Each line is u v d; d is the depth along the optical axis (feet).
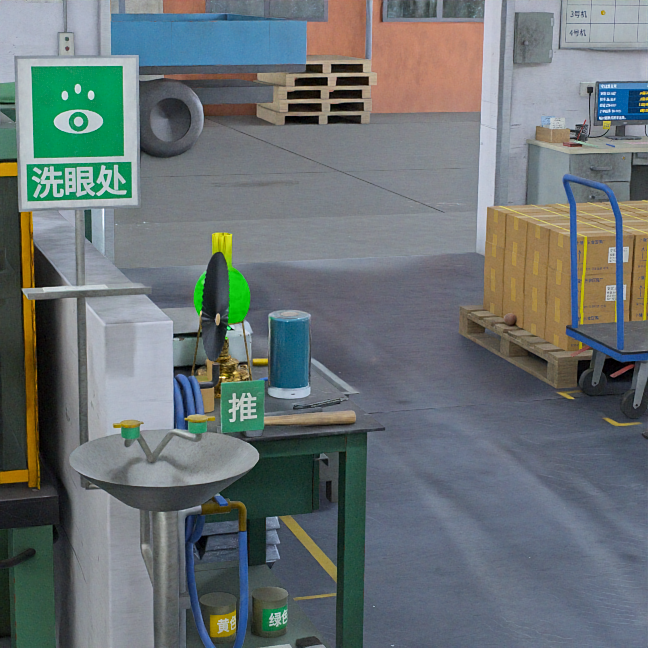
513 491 18.326
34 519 10.182
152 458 8.741
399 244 34.282
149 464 8.757
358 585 11.647
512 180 32.521
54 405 10.851
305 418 11.248
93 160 8.530
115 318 8.970
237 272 12.037
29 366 10.163
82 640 10.249
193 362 12.096
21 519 10.155
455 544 16.628
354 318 27.103
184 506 8.240
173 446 8.844
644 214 24.875
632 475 18.962
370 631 14.436
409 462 19.335
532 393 22.525
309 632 12.798
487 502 17.939
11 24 28.747
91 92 8.448
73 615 10.564
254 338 13.933
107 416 8.952
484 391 22.594
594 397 22.362
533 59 31.658
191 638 12.653
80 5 29.055
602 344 21.352
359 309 27.811
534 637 14.358
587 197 30.933
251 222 36.884
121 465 8.677
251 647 12.503
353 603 11.666
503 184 32.164
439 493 18.220
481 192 33.044
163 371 8.995
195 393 9.710
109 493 8.231
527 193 32.580
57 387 10.668
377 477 18.755
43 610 10.404
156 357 8.964
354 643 11.742
